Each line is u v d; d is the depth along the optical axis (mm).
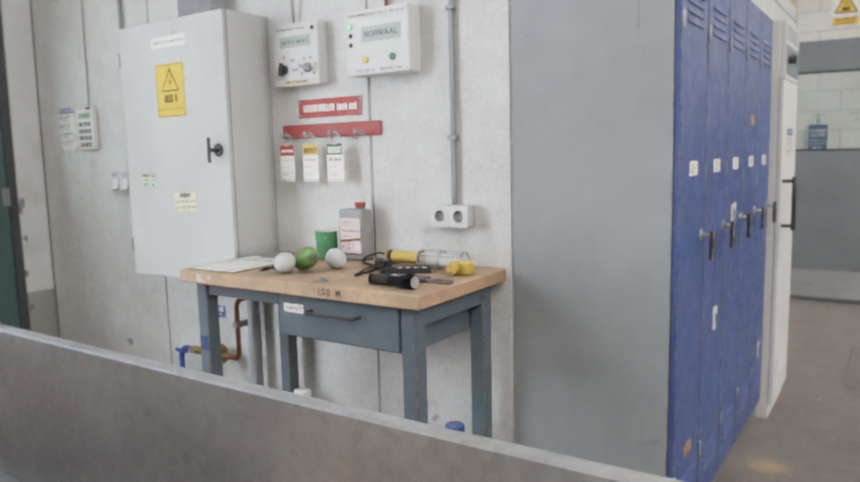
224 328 3008
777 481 2671
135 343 3388
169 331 3233
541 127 2099
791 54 3201
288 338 2674
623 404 2059
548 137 2090
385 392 2555
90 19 3284
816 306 5541
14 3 3491
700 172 2082
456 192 2274
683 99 1888
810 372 3941
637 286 1995
